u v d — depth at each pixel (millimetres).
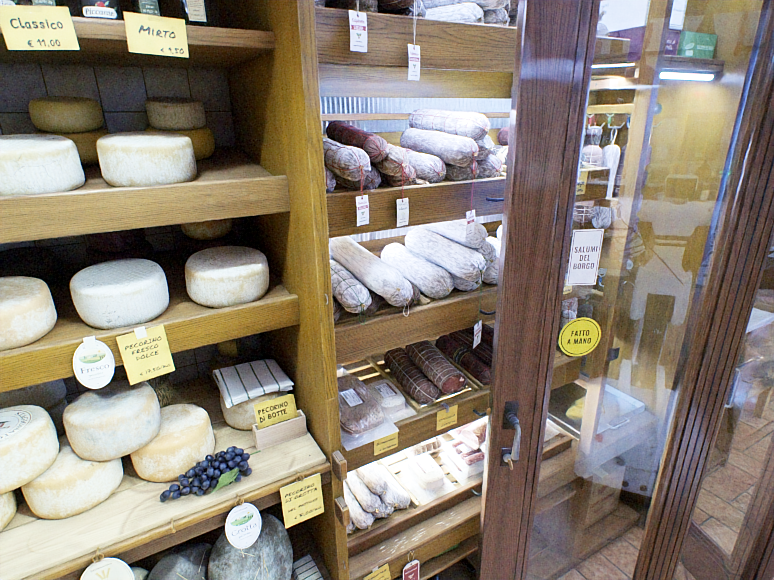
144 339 917
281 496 1034
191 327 962
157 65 1102
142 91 1149
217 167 1080
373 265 1115
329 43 889
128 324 938
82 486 923
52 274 1048
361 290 1090
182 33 798
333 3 1003
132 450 957
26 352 828
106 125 1133
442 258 1295
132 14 756
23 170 781
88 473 928
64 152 829
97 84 1101
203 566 1143
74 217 803
